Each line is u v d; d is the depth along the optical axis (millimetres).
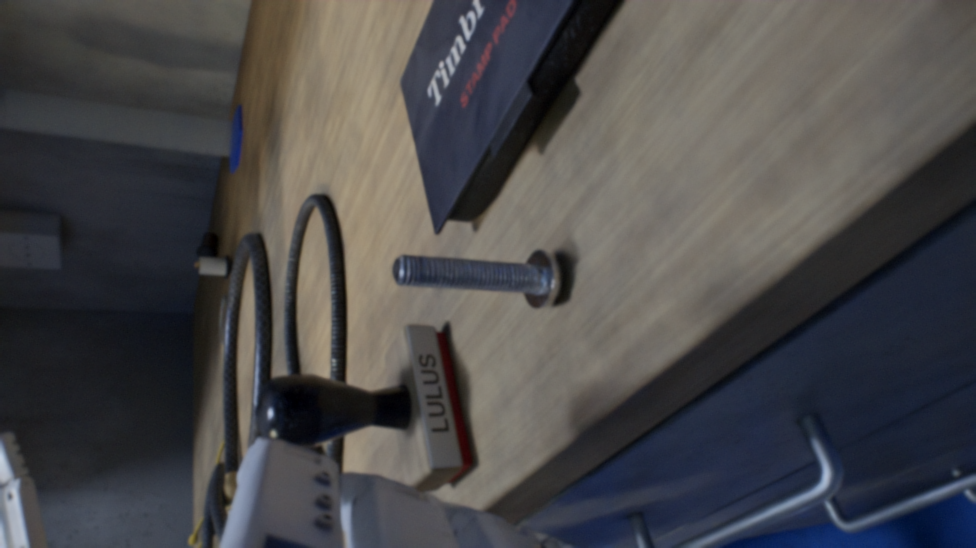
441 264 167
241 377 688
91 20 778
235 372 716
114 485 1082
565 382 180
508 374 207
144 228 1085
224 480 648
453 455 220
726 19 137
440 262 167
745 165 130
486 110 198
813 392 277
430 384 232
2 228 965
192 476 1139
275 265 556
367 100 353
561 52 175
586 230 175
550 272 178
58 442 1083
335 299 363
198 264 778
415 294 278
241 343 700
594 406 168
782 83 124
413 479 224
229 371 710
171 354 1244
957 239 184
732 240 132
